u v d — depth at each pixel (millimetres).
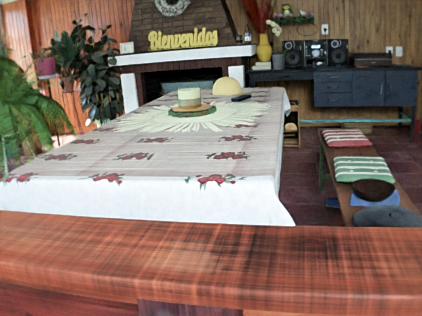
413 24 3984
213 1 3984
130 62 4171
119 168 1092
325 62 3906
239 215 928
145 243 387
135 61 4156
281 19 4110
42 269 350
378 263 317
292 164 3307
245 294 302
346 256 333
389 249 336
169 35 4053
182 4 3986
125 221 440
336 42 3944
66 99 5239
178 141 1346
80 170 1102
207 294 311
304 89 4519
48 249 385
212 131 1456
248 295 301
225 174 973
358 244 351
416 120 4092
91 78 4186
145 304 348
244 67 4202
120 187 975
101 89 4294
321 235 374
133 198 978
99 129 1664
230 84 2381
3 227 442
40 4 4840
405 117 4357
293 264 330
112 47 4843
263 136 1320
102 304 422
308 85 4492
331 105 3963
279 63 3947
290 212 2403
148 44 4229
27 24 4836
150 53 4090
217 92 2419
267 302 300
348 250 343
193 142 1316
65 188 1015
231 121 1604
